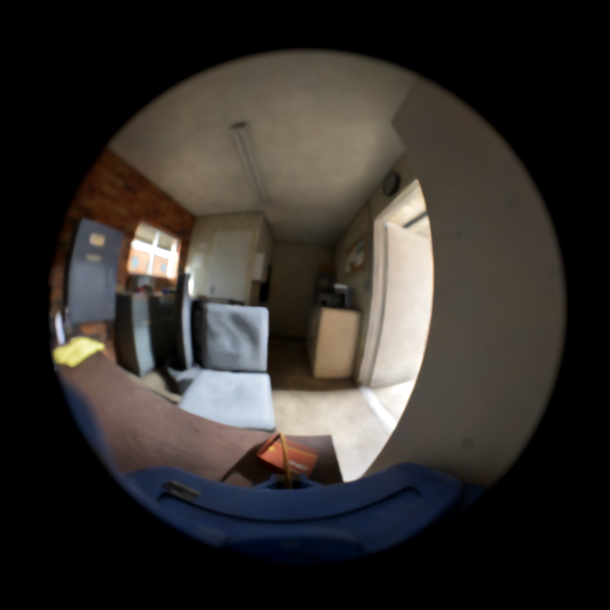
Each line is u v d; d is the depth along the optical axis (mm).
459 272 67
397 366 1393
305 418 915
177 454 75
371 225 1412
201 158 695
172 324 1254
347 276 2167
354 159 846
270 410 518
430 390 80
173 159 537
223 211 1839
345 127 511
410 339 1390
